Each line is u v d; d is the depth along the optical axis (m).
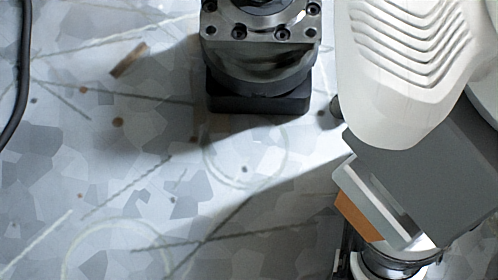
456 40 0.282
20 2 0.638
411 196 0.342
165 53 0.625
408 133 0.272
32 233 0.576
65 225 0.578
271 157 0.598
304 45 0.531
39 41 0.627
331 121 0.608
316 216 0.583
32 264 0.568
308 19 0.534
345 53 0.280
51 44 0.626
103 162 0.595
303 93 0.589
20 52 0.619
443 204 0.333
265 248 0.575
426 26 0.278
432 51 0.275
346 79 0.278
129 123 0.605
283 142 0.602
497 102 0.296
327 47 0.628
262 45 0.532
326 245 0.576
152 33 0.630
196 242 0.576
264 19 0.530
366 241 0.416
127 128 0.604
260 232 0.579
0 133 0.601
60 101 0.610
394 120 0.266
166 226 0.579
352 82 0.274
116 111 0.608
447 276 0.570
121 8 0.637
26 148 0.597
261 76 0.558
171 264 0.570
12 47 0.625
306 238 0.578
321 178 0.593
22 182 0.589
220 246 0.575
